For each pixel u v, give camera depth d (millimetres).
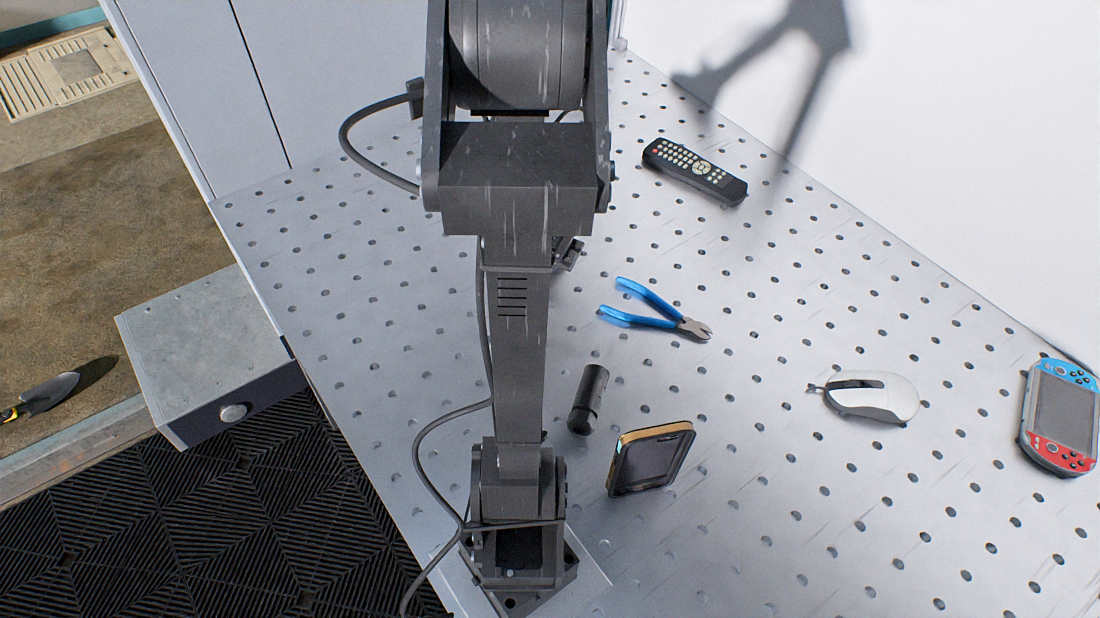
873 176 986
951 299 927
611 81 1244
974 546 714
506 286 324
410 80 1171
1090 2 678
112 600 1355
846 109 971
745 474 761
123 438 1590
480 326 426
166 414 1414
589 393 787
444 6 292
